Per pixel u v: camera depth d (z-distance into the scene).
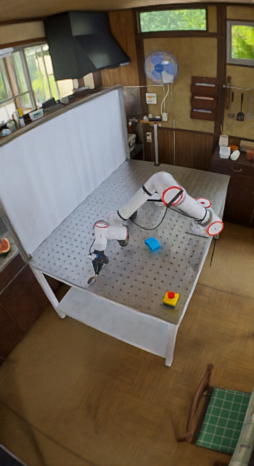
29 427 1.450
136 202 1.455
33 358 1.910
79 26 2.003
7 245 1.746
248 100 2.337
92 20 2.124
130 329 1.841
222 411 1.100
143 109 2.986
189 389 1.626
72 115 1.750
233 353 1.792
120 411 1.549
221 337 1.918
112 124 2.262
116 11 2.248
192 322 2.065
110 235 1.431
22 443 1.346
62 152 1.768
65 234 1.852
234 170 2.446
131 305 1.349
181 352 1.869
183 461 1.217
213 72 2.316
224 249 2.665
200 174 2.329
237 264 2.486
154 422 1.464
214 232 1.527
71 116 1.742
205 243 1.646
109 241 1.752
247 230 2.849
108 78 2.893
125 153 2.645
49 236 1.852
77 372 1.809
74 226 1.913
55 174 1.766
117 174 2.462
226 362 1.745
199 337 1.949
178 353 1.866
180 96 2.671
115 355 1.906
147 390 1.660
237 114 2.438
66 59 2.185
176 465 1.201
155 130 2.291
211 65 2.274
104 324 1.892
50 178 1.731
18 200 1.506
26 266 1.895
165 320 1.267
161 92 2.739
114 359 1.880
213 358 1.789
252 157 2.413
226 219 2.996
